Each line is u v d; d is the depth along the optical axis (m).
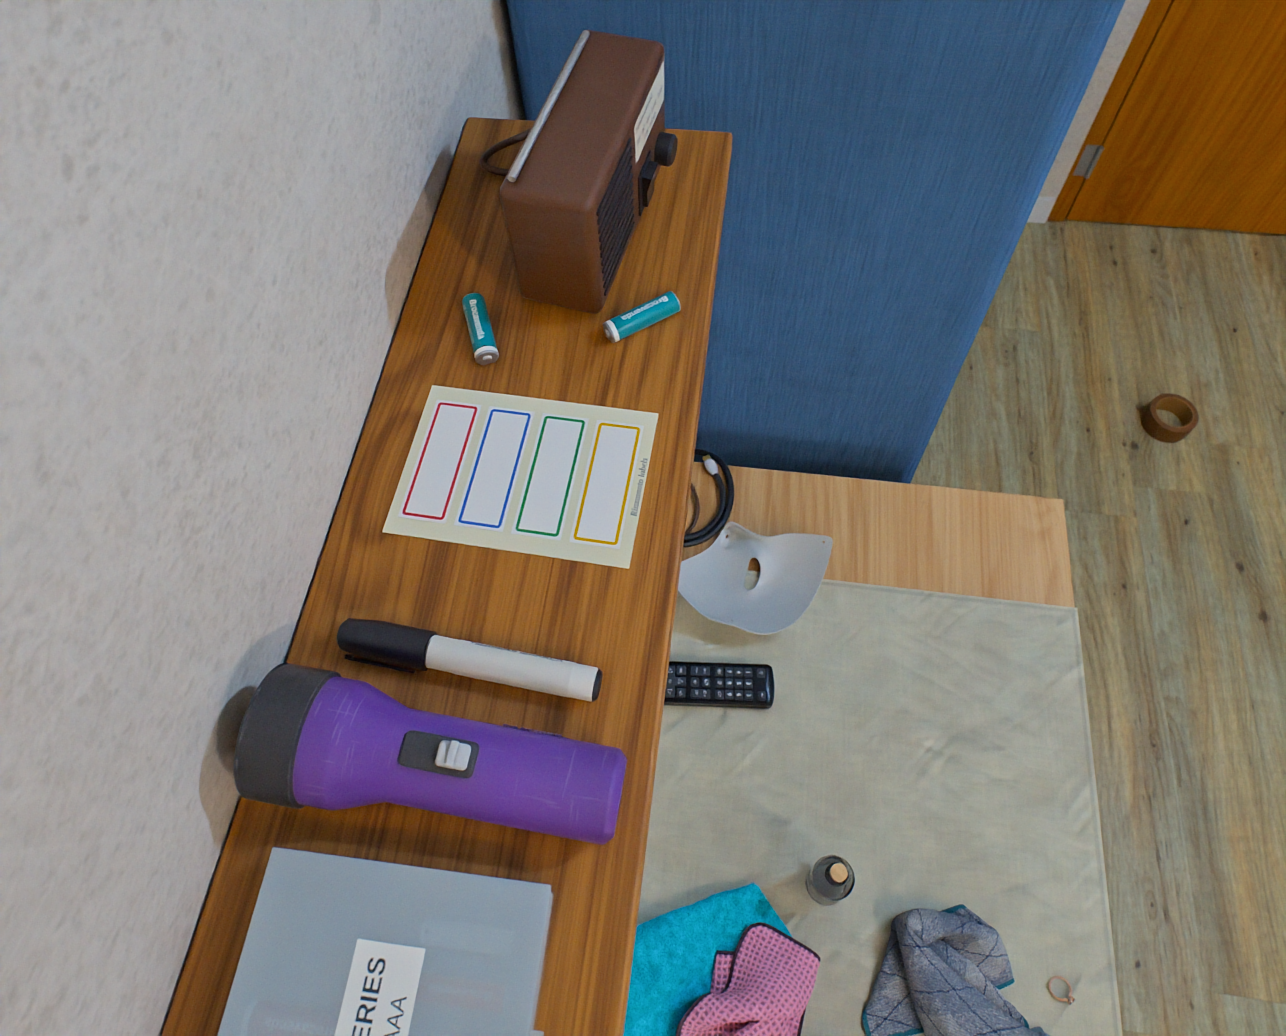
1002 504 1.156
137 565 0.367
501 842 0.445
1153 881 1.591
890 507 1.162
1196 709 1.732
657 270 0.622
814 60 0.760
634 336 0.595
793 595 1.099
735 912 0.927
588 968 0.416
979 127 0.786
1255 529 1.908
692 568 1.119
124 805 0.374
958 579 1.109
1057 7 0.689
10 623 0.304
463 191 0.669
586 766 0.421
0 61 0.278
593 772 0.419
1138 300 2.218
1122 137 2.119
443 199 0.666
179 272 0.375
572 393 0.575
